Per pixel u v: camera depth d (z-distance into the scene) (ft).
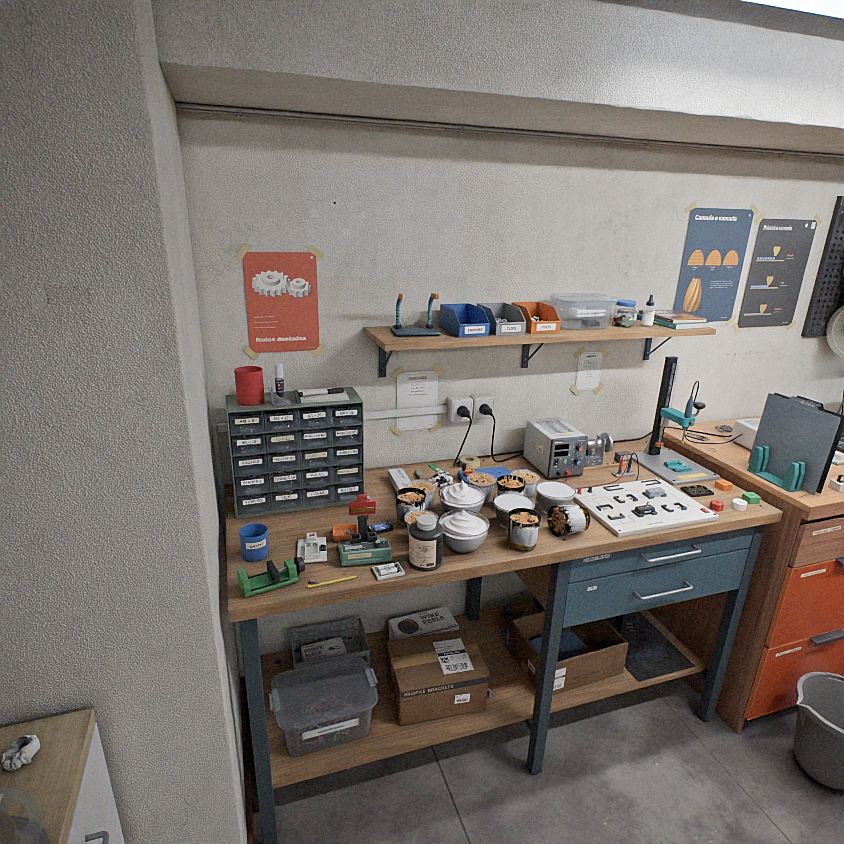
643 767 6.438
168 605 3.671
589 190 6.350
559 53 4.204
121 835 4.035
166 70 3.711
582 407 7.344
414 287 6.096
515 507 5.363
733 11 4.513
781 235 7.396
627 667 6.963
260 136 5.162
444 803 5.985
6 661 3.459
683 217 6.851
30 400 3.015
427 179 5.755
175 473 3.392
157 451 3.315
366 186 5.594
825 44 4.872
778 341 8.031
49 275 2.851
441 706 6.125
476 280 6.291
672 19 4.382
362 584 4.603
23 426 3.047
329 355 6.057
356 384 6.264
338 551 5.032
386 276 5.961
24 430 3.055
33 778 3.200
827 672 6.548
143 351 3.108
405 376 6.402
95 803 3.516
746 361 7.969
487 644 7.271
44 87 2.596
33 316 2.889
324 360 6.059
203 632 3.819
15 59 2.532
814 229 7.534
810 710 6.035
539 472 6.669
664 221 6.787
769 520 5.919
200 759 4.172
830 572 6.215
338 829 5.705
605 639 7.086
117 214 2.853
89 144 2.721
